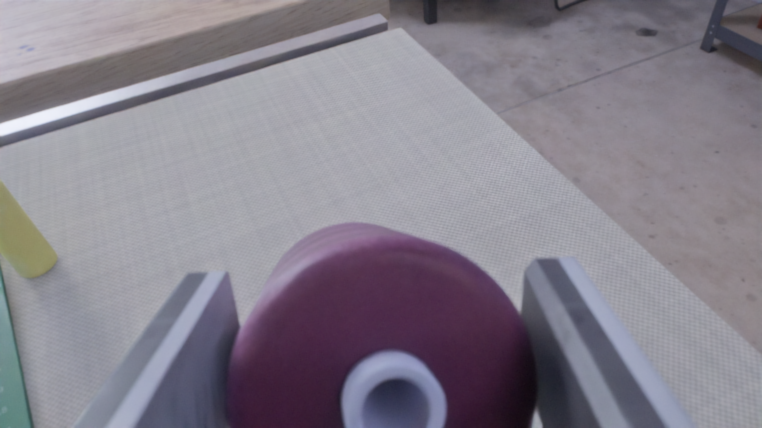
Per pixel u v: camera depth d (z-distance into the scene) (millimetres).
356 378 80
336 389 85
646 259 239
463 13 2206
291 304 83
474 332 87
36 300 252
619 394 65
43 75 404
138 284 254
